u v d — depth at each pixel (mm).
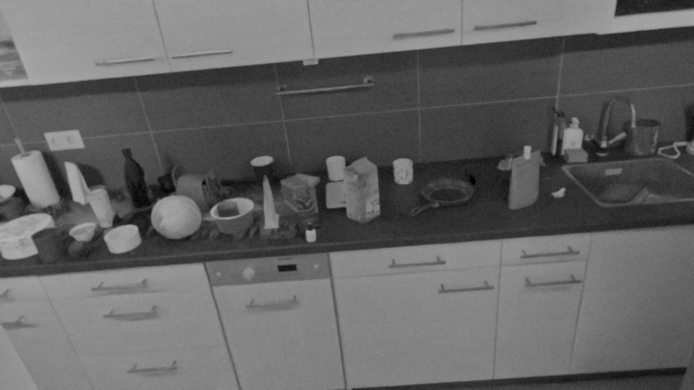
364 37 1545
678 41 1893
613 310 1761
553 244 1624
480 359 1876
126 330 1798
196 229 1713
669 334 1817
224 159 2123
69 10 1504
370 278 1689
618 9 1612
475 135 2074
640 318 1780
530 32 1540
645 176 1983
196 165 2136
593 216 1603
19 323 1723
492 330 1805
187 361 1875
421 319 1779
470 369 1901
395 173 1955
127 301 1733
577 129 2016
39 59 1575
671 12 1602
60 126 2048
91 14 1510
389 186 1952
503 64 1932
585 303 1745
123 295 1720
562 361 1882
